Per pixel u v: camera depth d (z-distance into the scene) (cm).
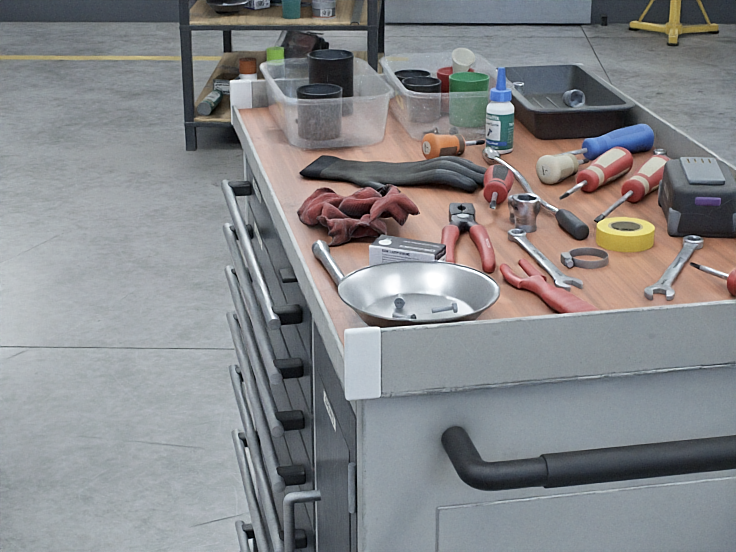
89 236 434.8
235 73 557.6
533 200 158.2
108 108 578.8
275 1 531.5
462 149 187.0
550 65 216.6
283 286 177.2
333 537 149.7
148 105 583.1
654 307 128.8
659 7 733.0
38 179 489.2
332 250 154.6
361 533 132.5
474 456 124.4
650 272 148.0
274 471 169.1
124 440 311.2
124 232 438.1
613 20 736.1
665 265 149.9
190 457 303.9
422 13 732.9
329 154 188.8
